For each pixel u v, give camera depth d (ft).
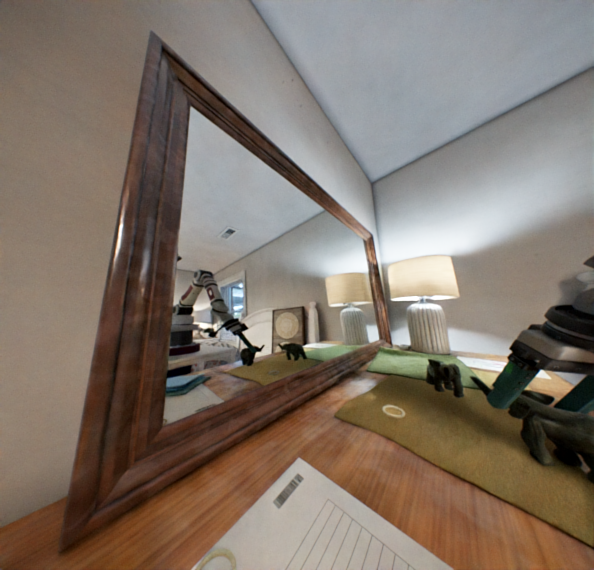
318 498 0.517
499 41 2.096
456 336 2.981
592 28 2.011
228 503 0.508
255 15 1.810
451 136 3.236
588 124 2.304
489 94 2.612
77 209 0.720
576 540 0.414
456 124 3.028
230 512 0.485
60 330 0.647
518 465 0.609
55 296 0.649
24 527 0.459
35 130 0.670
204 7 1.343
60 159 0.705
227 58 1.442
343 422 0.870
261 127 1.631
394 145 3.392
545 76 2.421
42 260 0.640
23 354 0.586
